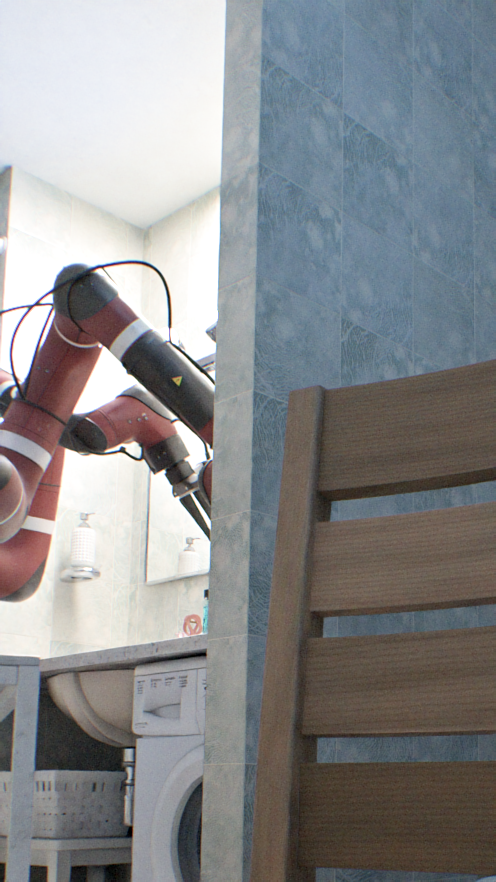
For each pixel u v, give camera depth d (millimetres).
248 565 1670
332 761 1772
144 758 2280
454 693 911
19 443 1907
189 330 3245
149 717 2262
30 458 1917
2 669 1541
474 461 978
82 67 2707
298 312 1812
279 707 972
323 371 1847
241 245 1776
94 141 3012
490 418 986
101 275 1840
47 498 2440
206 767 1682
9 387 2213
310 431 1066
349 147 1960
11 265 3092
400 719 929
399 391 1050
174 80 2755
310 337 1829
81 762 3114
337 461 1052
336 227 1910
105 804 2635
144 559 3206
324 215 1888
